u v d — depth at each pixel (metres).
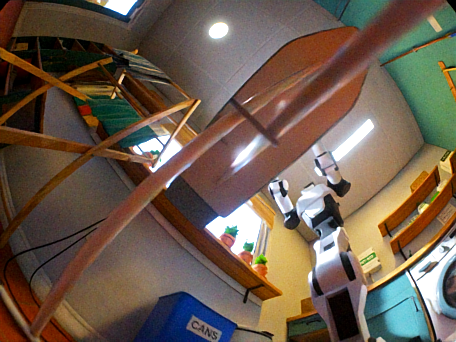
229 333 0.460
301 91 0.146
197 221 0.879
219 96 2.225
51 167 0.581
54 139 0.237
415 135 1.338
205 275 0.958
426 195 0.957
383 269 1.066
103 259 0.592
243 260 1.035
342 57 0.083
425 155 1.195
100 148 0.417
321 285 0.422
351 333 0.252
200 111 2.393
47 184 0.278
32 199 0.234
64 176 0.330
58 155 0.650
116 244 0.695
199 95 2.301
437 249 0.367
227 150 0.669
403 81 1.021
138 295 0.601
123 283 0.590
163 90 2.429
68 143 0.292
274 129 0.218
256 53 1.816
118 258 0.656
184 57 2.101
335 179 0.866
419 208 0.930
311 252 2.381
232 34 1.769
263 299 1.081
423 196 0.983
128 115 0.763
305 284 1.678
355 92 0.421
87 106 0.989
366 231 1.686
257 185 0.685
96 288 0.475
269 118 0.571
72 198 0.626
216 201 0.777
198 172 0.749
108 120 0.592
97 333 0.325
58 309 0.263
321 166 0.830
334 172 0.816
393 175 1.731
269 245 1.696
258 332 0.527
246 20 1.609
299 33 1.489
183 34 1.929
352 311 0.297
